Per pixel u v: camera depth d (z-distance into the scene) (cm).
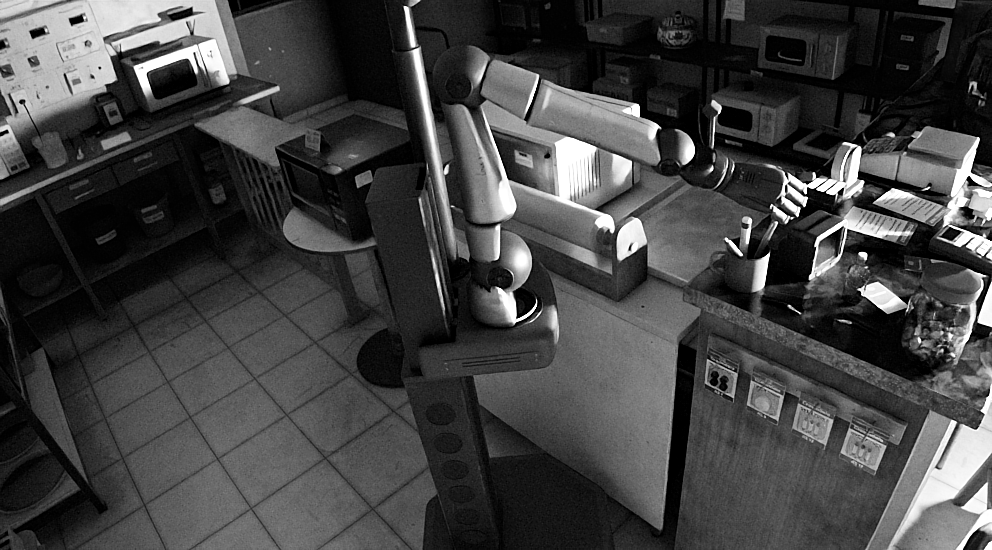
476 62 91.8
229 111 314.2
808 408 108.5
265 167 409.4
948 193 132.2
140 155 308.3
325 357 273.7
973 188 134.8
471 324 118.6
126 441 243.9
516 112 94.3
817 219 115.4
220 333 299.6
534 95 93.7
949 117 147.2
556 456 198.0
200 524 205.3
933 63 304.4
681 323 133.3
